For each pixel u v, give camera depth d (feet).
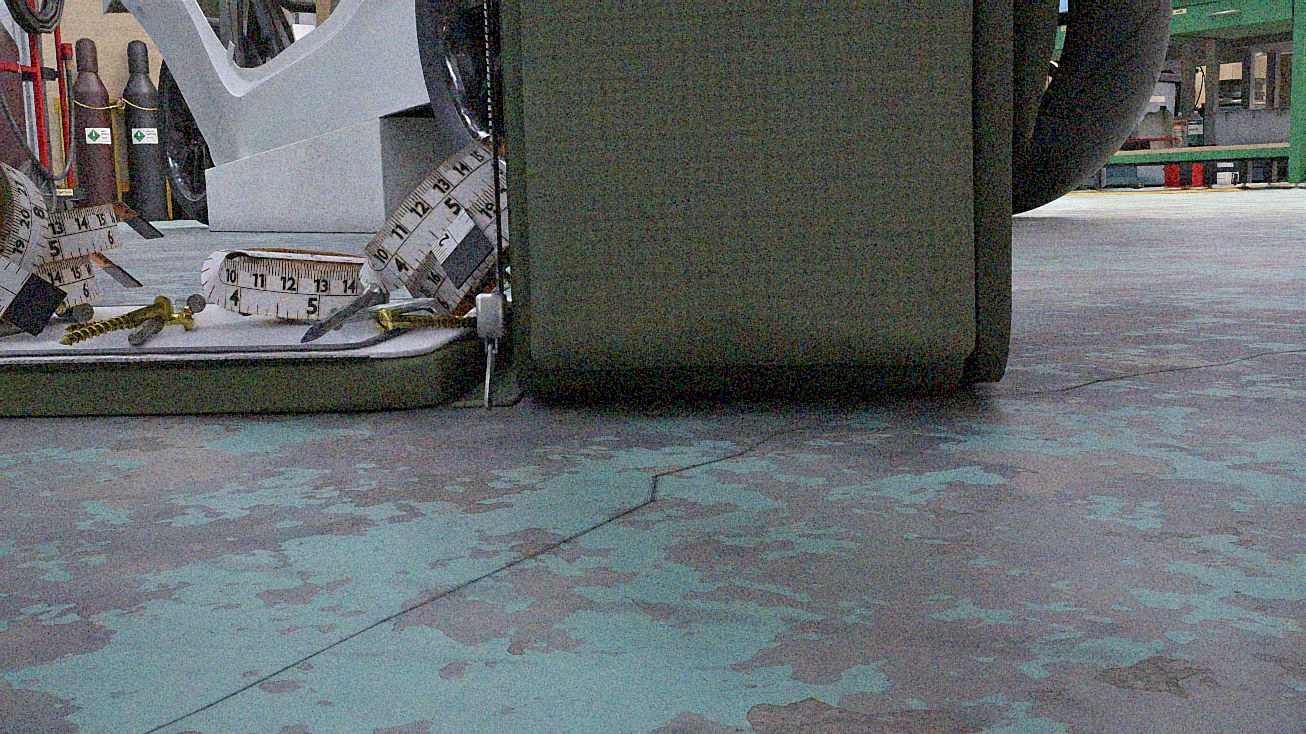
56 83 21.118
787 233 1.002
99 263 1.586
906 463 0.858
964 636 0.525
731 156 0.999
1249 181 23.349
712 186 1.003
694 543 0.677
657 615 0.563
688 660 0.507
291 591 0.614
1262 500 0.731
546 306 1.031
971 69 0.993
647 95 0.998
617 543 0.682
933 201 0.991
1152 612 0.547
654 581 0.613
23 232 1.304
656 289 1.018
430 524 0.734
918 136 0.984
